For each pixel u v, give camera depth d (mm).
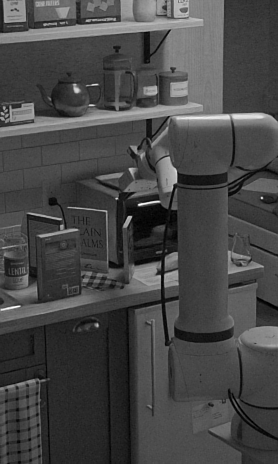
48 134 4179
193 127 2932
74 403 3832
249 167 3055
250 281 4035
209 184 2953
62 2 3945
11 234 4112
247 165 2998
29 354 3698
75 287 3769
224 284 3035
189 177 2958
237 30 7284
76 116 4033
